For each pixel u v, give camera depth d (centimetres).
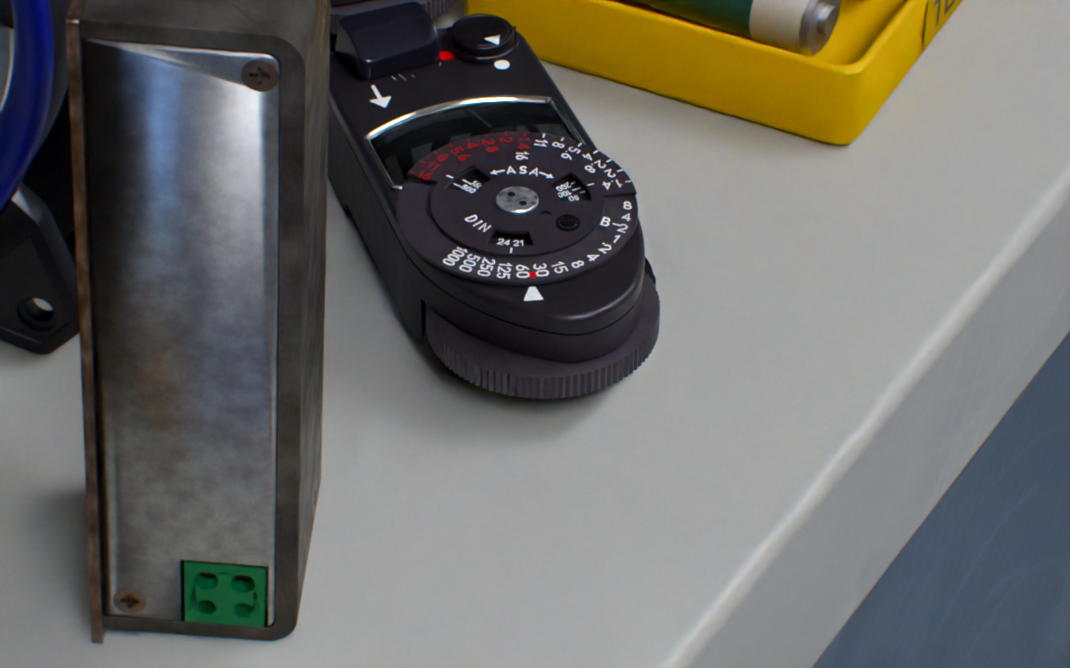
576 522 45.4
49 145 48.3
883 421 47.6
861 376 48.1
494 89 50.3
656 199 51.6
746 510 45.7
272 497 41.8
